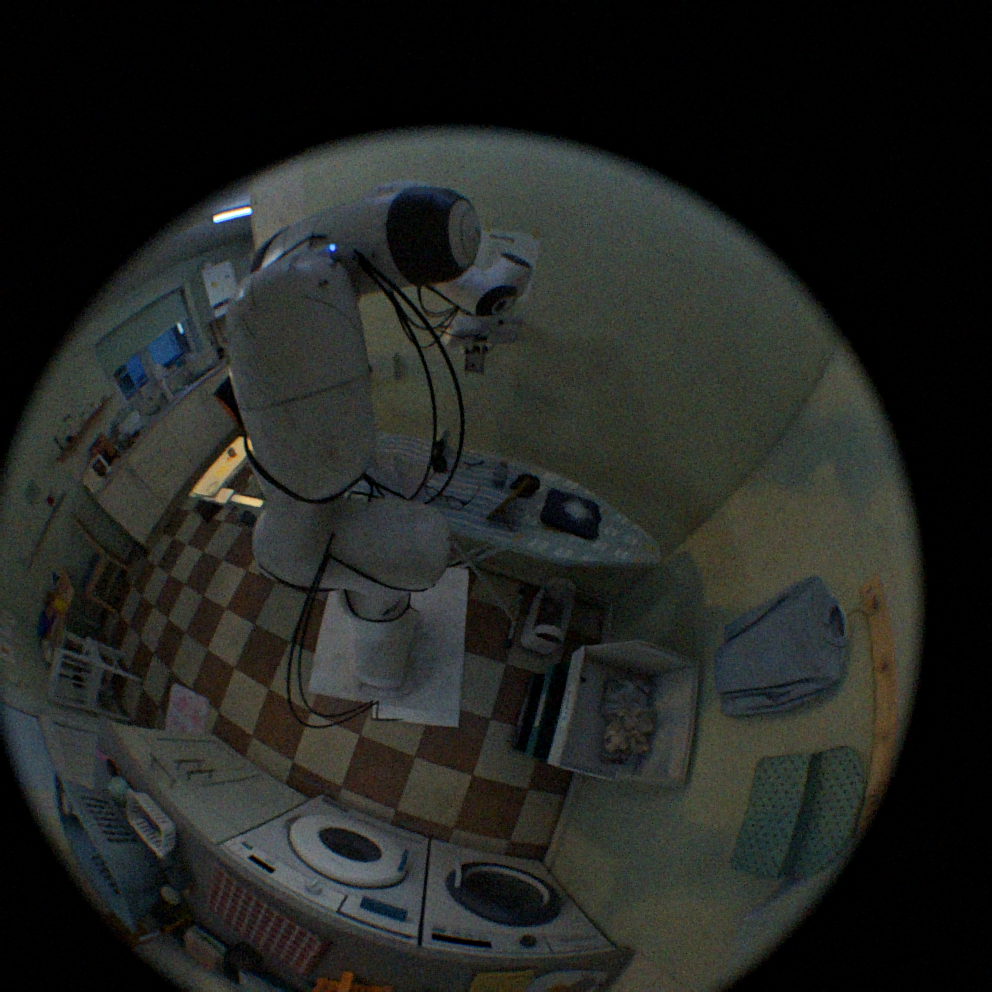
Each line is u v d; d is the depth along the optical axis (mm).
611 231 178
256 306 78
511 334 514
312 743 1286
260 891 341
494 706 1418
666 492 817
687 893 298
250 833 560
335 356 130
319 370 130
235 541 1753
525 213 206
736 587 615
